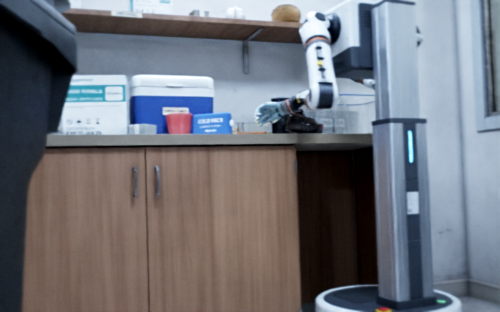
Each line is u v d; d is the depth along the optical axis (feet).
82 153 6.227
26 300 5.974
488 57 9.603
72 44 3.723
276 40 8.960
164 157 6.522
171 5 7.896
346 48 6.505
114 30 8.073
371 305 6.279
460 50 10.220
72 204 6.169
